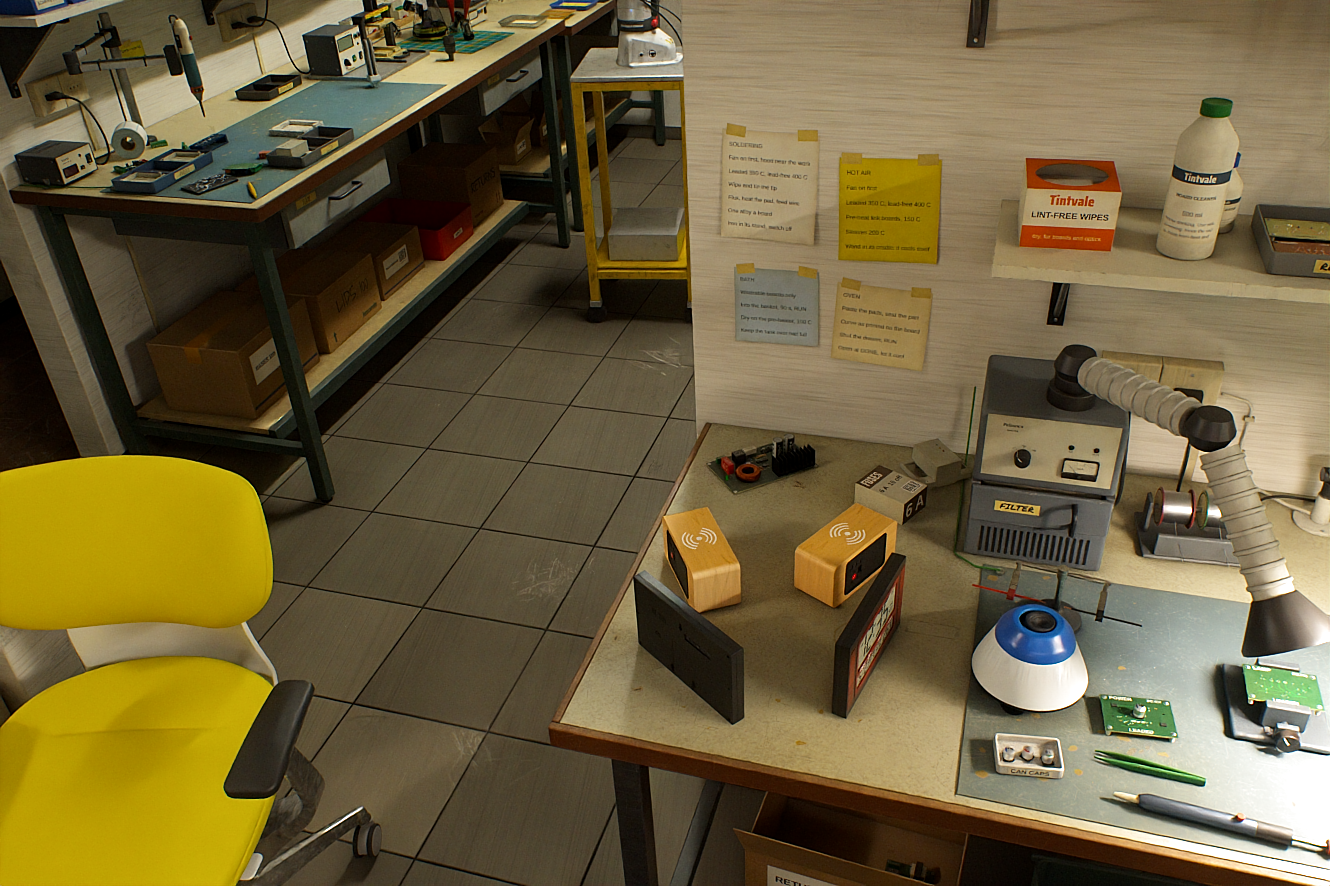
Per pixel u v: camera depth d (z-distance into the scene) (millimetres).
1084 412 1470
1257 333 1605
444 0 4106
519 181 4758
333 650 2668
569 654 2620
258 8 3653
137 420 3265
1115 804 1248
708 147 1695
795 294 1786
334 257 3660
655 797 2261
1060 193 1407
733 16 1578
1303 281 1337
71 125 2996
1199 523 1621
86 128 3045
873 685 1420
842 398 1867
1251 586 1241
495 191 4490
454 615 2755
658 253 3945
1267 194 1499
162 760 1685
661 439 3387
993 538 1591
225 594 1623
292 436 3500
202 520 1630
